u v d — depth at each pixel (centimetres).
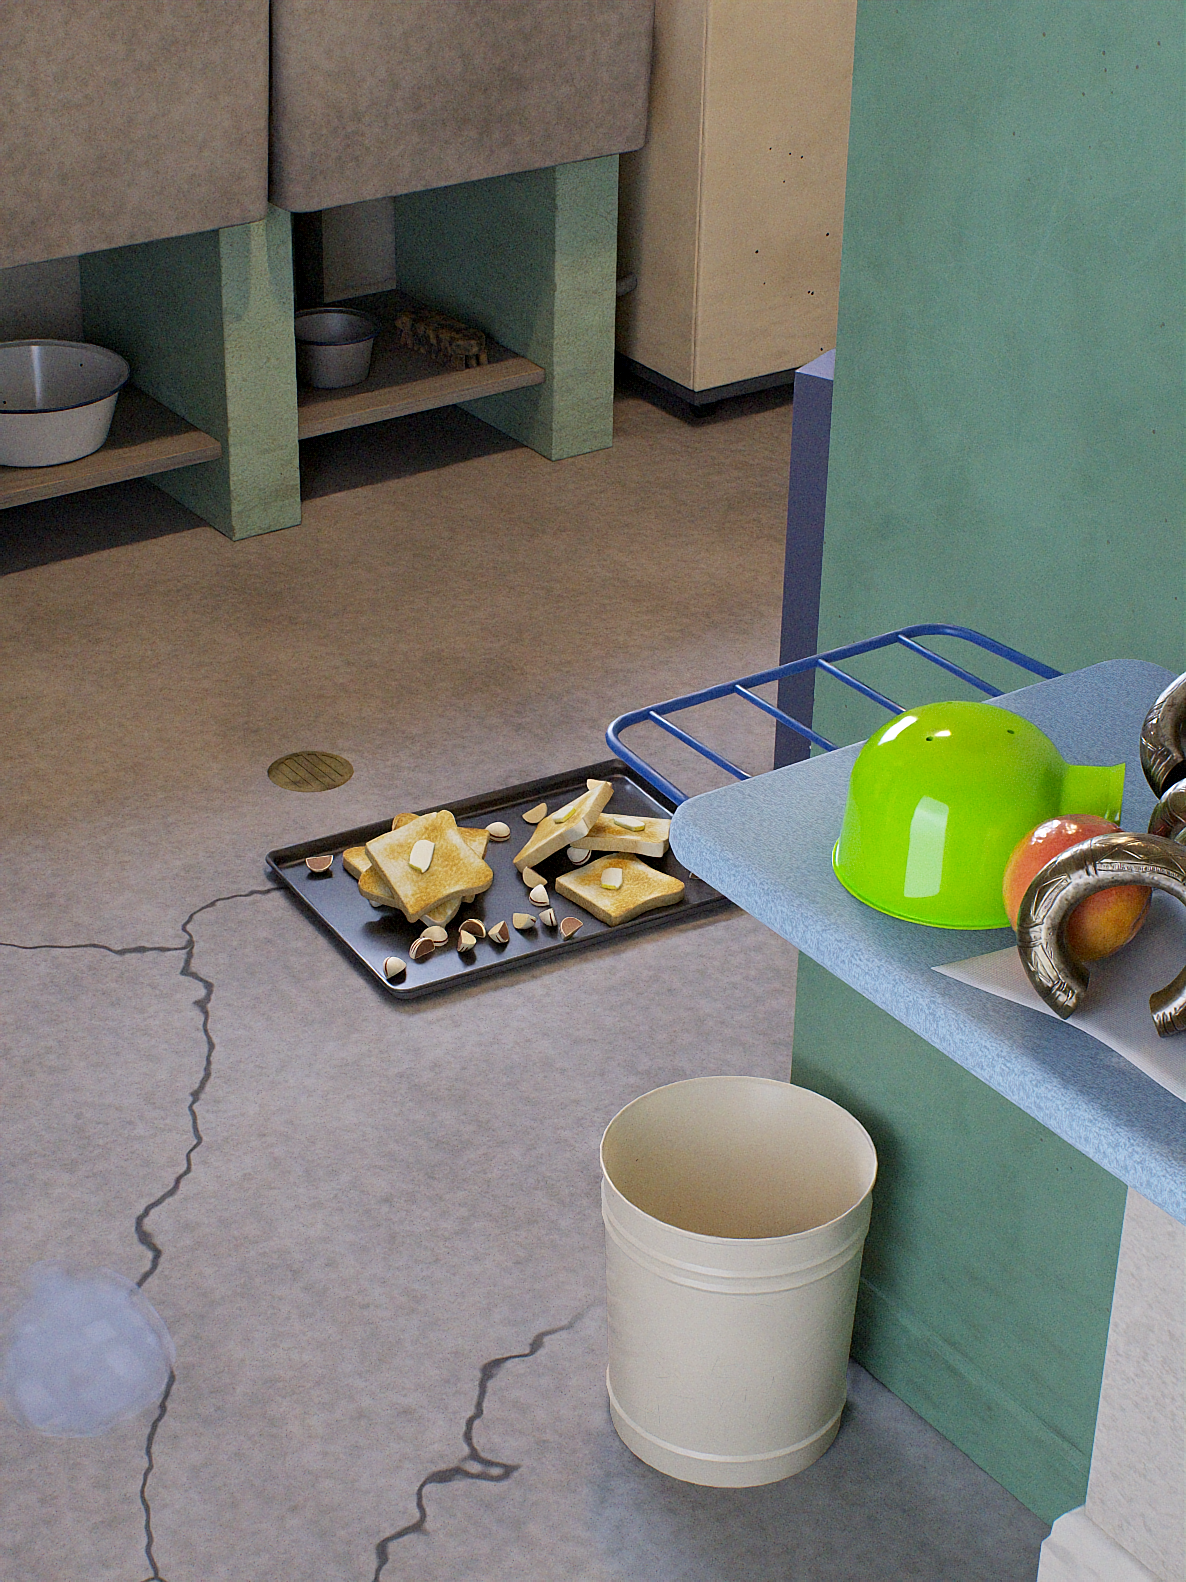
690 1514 241.3
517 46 392.2
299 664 376.3
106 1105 290.3
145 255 407.8
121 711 363.9
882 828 154.9
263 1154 283.7
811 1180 250.7
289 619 387.8
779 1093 249.0
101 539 409.0
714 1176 253.6
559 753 356.6
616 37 401.0
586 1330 261.6
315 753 355.0
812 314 450.3
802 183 438.2
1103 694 179.2
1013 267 204.3
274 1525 239.2
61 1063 296.5
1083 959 149.9
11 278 423.7
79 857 332.5
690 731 362.3
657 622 389.2
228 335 394.5
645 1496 243.1
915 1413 252.8
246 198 378.2
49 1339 258.8
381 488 426.7
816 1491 244.0
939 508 218.1
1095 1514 219.6
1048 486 207.4
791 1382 239.4
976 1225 238.9
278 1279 267.0
